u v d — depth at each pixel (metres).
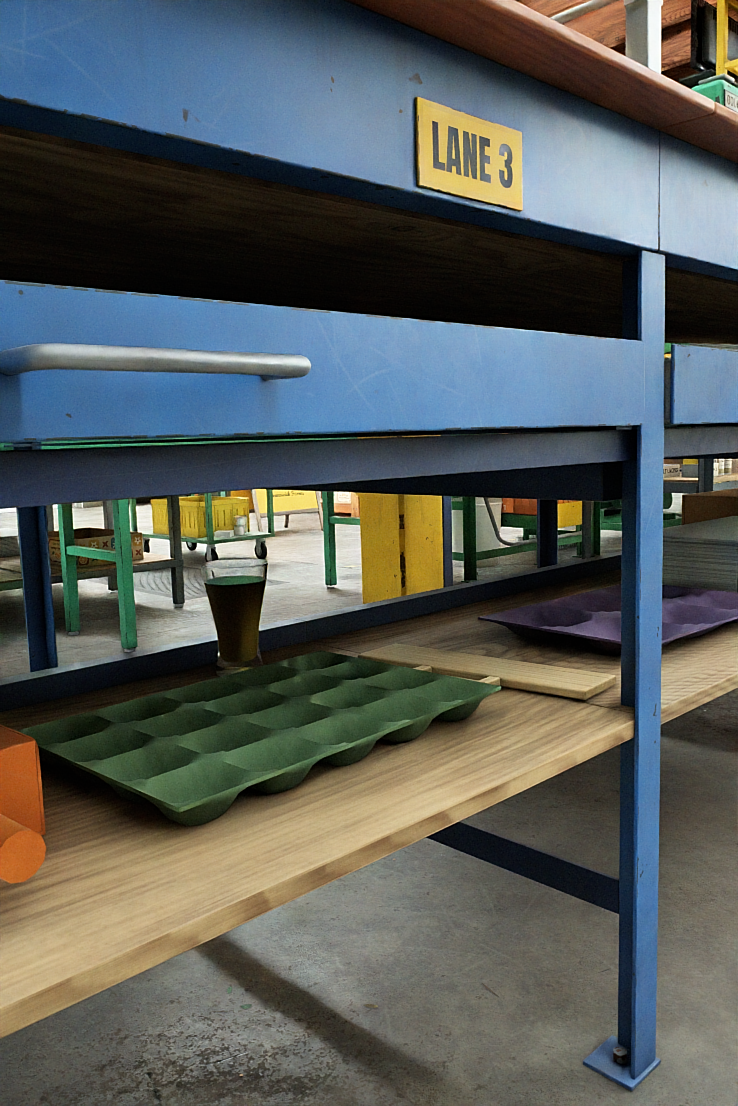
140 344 0.495
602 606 1.439
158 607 3.836
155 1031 1.076
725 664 1.124
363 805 0.730
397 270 0.934
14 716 0.996
